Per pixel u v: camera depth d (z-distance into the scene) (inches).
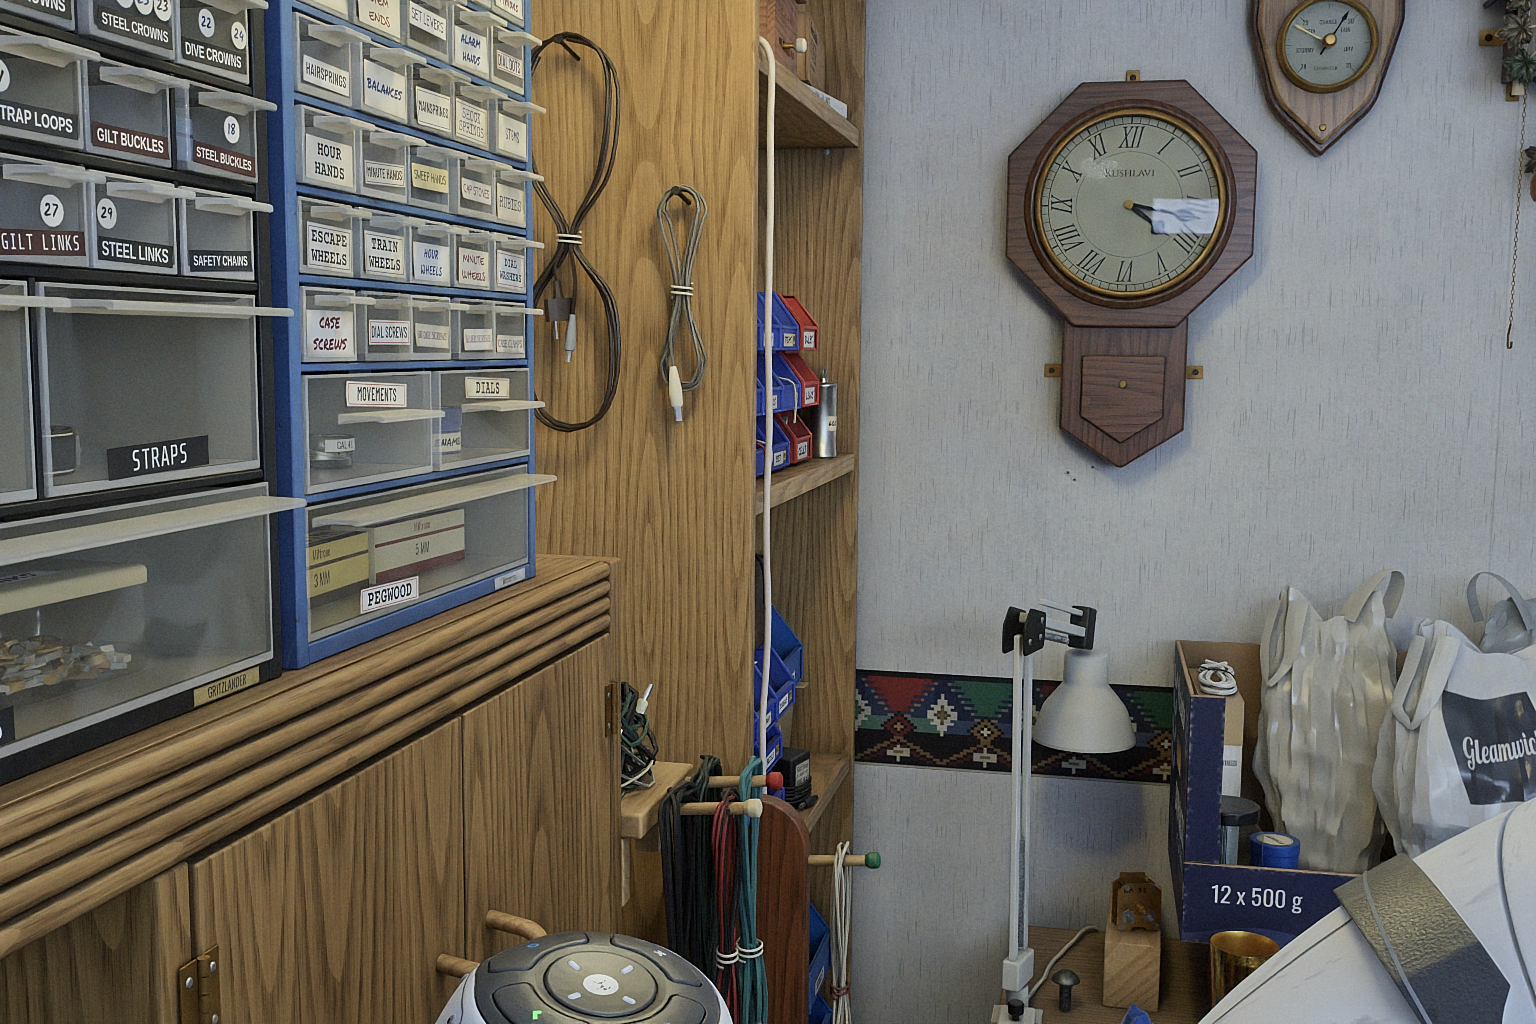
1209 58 71.13
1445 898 9.96
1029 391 74.64
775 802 52.73
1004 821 77.24
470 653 33.59
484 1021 15.62
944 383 75.53
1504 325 69.53
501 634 35.32
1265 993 10.81
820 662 76.96
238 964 24.97
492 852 35.28
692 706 54.87
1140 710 75.10
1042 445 74.78
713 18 52.01
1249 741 72.43
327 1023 27.94
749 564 53.82
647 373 53.90
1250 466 72.69
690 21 52.20
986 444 75.39
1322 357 71.43
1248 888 61.47
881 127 74.87
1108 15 71.93
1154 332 71.12
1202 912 61.97
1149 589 74.37
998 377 74.90
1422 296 70.17
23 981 23.50
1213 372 72.61
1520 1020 9.14
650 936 56.21
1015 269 74.16
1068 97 70.42
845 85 73.56
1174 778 70.05
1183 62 71.40
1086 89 70.17
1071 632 67.78
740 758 54.68
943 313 75.17
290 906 26.52
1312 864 68.05
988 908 77.92
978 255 74.48
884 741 78.20
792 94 58.64
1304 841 67.97
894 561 77.06
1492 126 68.75
